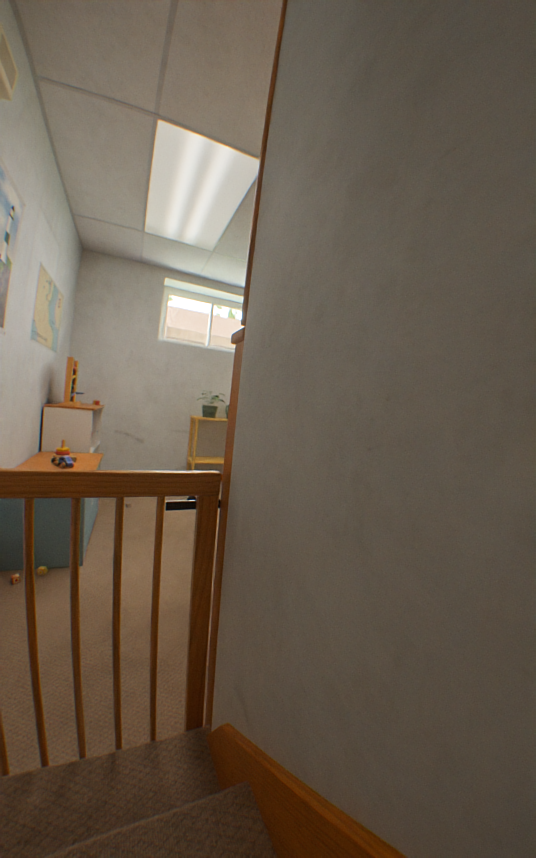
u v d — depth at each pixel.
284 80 0.505
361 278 0.279
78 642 0.534
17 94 0.957
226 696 0.533
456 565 0.178
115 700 0.568
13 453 1.567
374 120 0.271
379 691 0.220
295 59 0.466
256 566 0.448
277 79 0.541
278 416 0.417
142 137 1.406
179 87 1.124
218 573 0.636
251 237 0.565
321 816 0.238
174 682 0.900
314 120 0.385
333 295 0.319
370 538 0.246
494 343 0.168
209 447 3.446
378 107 0.266
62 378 2.577
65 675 0.851
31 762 0.589
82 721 0.541
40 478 0.487
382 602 0.228
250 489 0.490
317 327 0.344
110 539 1.806
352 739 0.238
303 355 0.368
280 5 0.796
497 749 0.140
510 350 0.160
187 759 0.539
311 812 0.252
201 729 0.608
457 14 0.184
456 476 0.184
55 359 2.283
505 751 0.137
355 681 0.244
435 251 0.207
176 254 2.738
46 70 1.006
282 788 0.303
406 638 0.205
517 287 0.157
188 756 0.546
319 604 0.301
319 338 0.338
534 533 0.143
